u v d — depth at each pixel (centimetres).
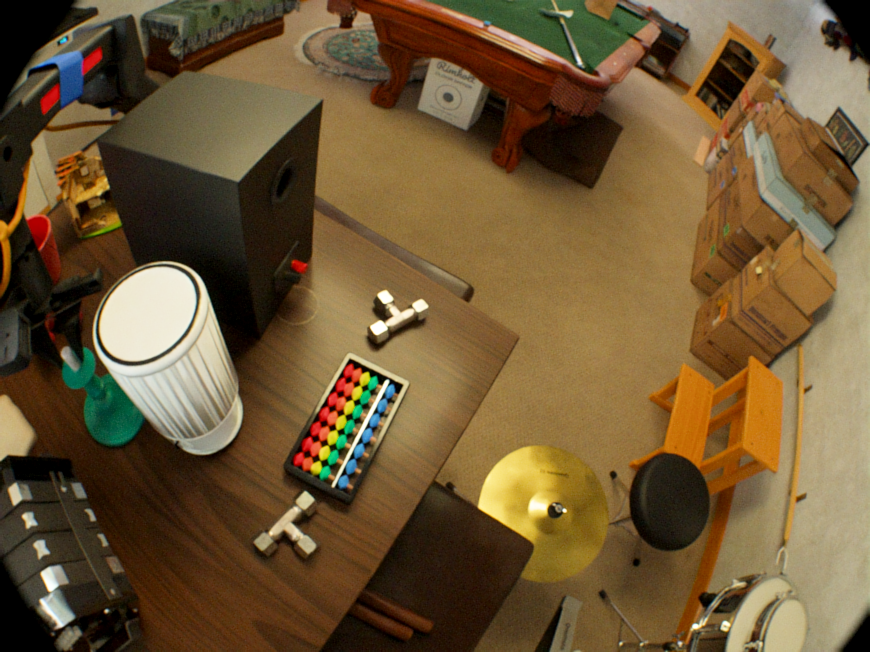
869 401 99.5
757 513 132.9
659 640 125.8
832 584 74.9
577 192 238.5
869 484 82.5
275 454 50.4
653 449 167.3
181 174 35.5
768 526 122.0
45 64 22.5
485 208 211.3
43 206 139.5
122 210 42.6
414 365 61.2
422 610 59.8
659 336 199.2
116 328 31.7
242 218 38.7
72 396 44.9
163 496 43.6
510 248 201.7
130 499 41.8
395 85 224.7
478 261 192.8
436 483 70.4
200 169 34.6
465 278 186.3
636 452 164.8
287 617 41.0
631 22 261.8
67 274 52.7
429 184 210.7
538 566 90.5
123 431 44.8
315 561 45.3
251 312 51.8
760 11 299.1
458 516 67.9
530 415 162.0
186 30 187.8
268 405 53.2
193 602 38.4
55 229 55.5
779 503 123.5
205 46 211.7
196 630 36.6
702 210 274.6
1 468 24.4
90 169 54.7
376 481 52.1
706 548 148.5
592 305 197.1
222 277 47.5
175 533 41.9
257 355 56.1
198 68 222.8
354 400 55.7
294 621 40.9
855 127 152.9
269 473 49.1
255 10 225.0
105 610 25.5
